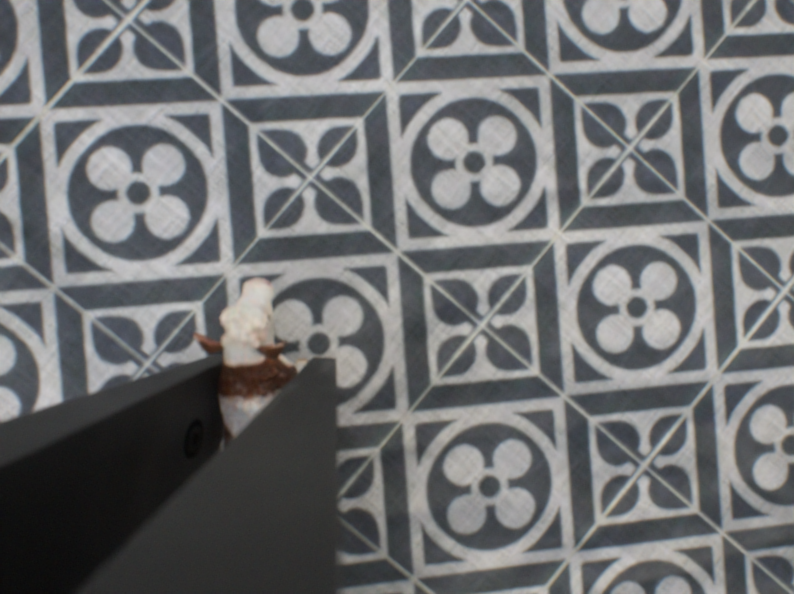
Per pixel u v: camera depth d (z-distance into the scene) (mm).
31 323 124
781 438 140
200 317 127
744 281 139
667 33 137
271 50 128
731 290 139
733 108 138
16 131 123
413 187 131
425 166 132
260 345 89
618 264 136
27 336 124
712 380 139
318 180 129
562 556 136
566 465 135
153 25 126
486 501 134
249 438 52
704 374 138
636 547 137
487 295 133
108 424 59
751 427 140
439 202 132
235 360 87
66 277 125
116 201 125
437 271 132
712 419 139
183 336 127
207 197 127
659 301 137
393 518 132
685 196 138
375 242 131
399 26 131
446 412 133
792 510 141
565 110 135
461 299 133
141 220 126
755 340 140
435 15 132
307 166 129
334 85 130
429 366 132
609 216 136
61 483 51
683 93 137
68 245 125
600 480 136
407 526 132
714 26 138
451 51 132
